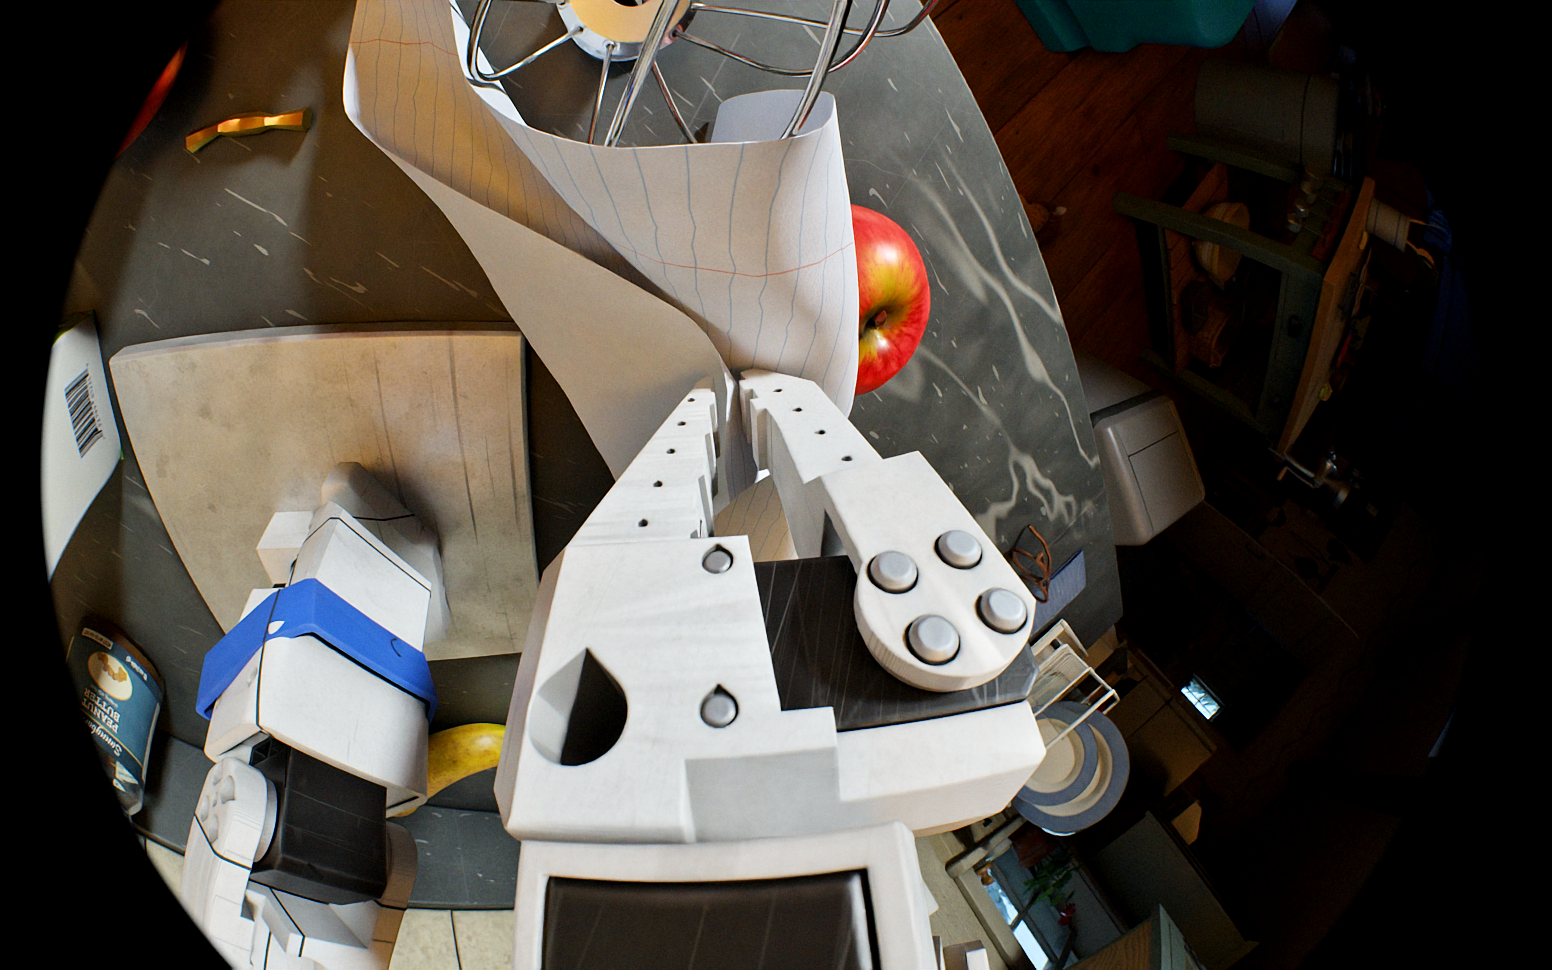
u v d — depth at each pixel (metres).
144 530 0.113
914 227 0.194
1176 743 2.307
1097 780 0.720
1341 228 0.747
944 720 0.051
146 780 0.117
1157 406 0.966
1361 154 0.741
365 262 0.121
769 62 0.135
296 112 0.080
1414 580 1.917
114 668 0.100
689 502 0.081
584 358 0.138
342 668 0.089
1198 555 3.488
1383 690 1.677
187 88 0.052
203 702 0.062
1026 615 0.051
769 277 0.085
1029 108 1.068
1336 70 1.194
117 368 0.075
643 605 0.058
